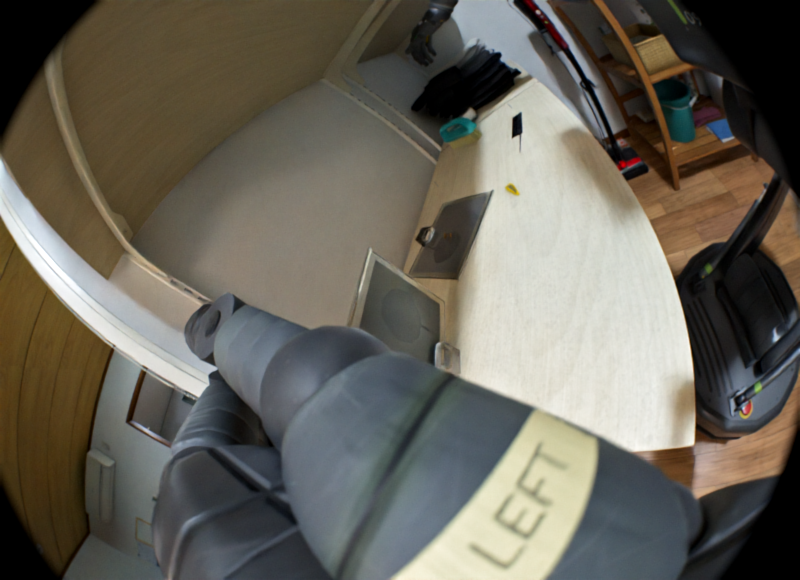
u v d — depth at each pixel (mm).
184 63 102
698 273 261
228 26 103
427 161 671
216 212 311
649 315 110
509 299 240
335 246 430
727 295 171
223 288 306
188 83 134
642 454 385
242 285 324
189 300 272
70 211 74
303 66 343
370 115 575
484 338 246
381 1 260
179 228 272
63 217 67
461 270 324
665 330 95
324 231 422
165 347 240
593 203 184
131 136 110
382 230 502
